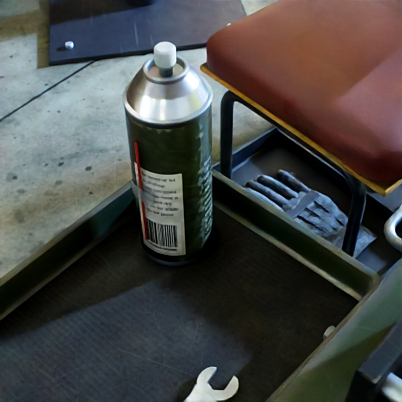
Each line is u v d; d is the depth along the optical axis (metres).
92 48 1.680
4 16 1.816
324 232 1.176
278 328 0.593
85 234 0.641
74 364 0.573
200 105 0.521
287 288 0.620
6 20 1.803
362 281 0.597
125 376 0.565
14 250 1.293
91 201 1.370
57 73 1.639
